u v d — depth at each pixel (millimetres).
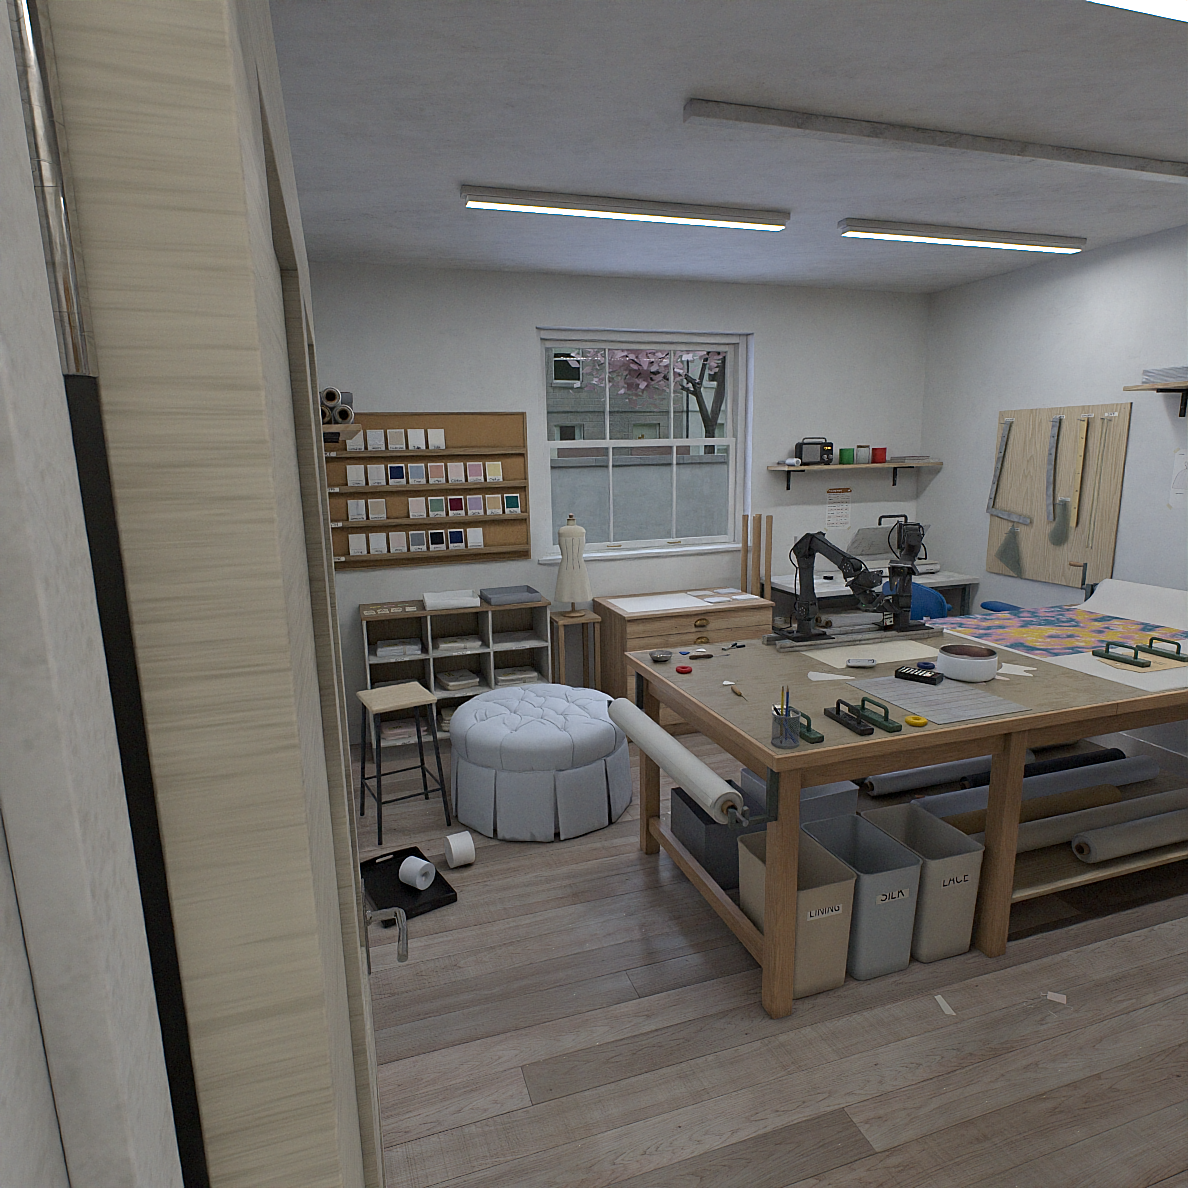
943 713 2414
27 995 138
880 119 2454
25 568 127
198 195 189
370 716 4258
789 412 5171
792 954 2318
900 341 5342
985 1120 1983
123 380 192
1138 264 3970
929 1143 1921
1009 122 2497
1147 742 4115
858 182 3042
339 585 4454
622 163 2787
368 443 4333
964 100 2329
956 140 2575
